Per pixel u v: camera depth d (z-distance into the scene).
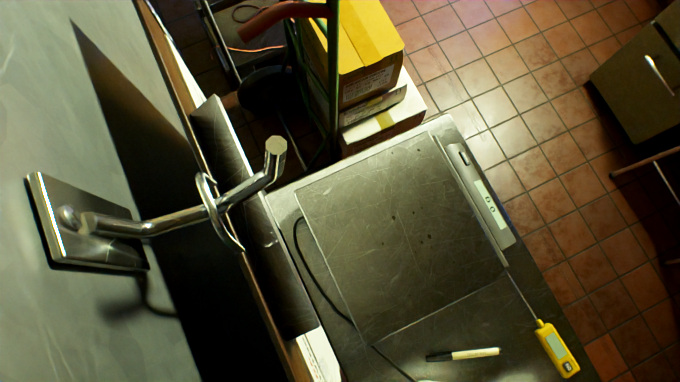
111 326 0.098
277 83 1.546
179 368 0.124
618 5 1.917
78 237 0.095
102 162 0.137
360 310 0.699
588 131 1.768
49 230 0.087
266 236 0.154
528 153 1.743
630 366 1.546
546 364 0.742
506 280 0.776
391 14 1.897
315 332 0.303
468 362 0.742
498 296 0.769
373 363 0.741
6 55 0.105
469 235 0.729
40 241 0.086
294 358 0.152
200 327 0.157
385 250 0.723
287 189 0.815
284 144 0.111
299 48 1.115
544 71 1.833
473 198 0.761
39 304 0.077
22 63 0.112
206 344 0.155
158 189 0.184
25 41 0.120
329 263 0.717
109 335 0.096
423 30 1.878
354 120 1.310
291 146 1.745
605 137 1.762
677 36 1.341
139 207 0.152
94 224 0.101
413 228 0.732
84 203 0.105
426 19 1.892
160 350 0.117
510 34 1.876
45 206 0.088
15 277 0.074
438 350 0.747
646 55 1.475
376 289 0.707
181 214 0.129
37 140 0.103
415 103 1.347
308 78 1.439
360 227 0.732
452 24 1.886
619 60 1.591
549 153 1.743
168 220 0.127
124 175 0.151
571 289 1.613
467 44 1.863
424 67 1.834
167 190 0.198
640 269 1.631
